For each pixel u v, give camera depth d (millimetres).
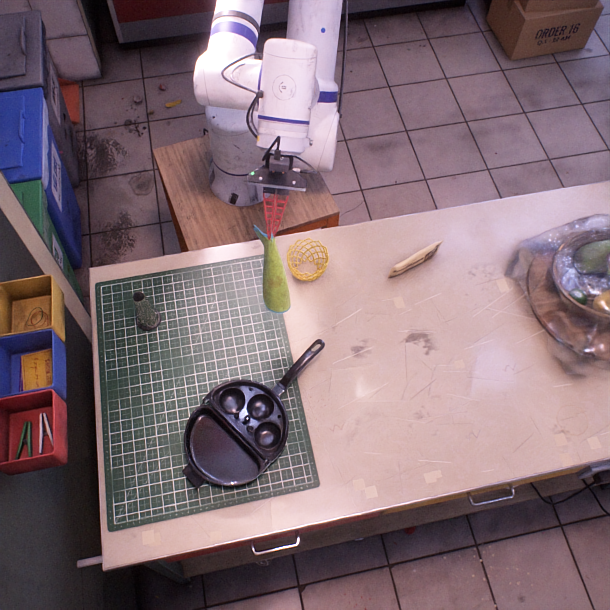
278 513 1284
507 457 1344
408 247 1611
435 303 1530
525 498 1937
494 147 2872
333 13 1464
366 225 1644
